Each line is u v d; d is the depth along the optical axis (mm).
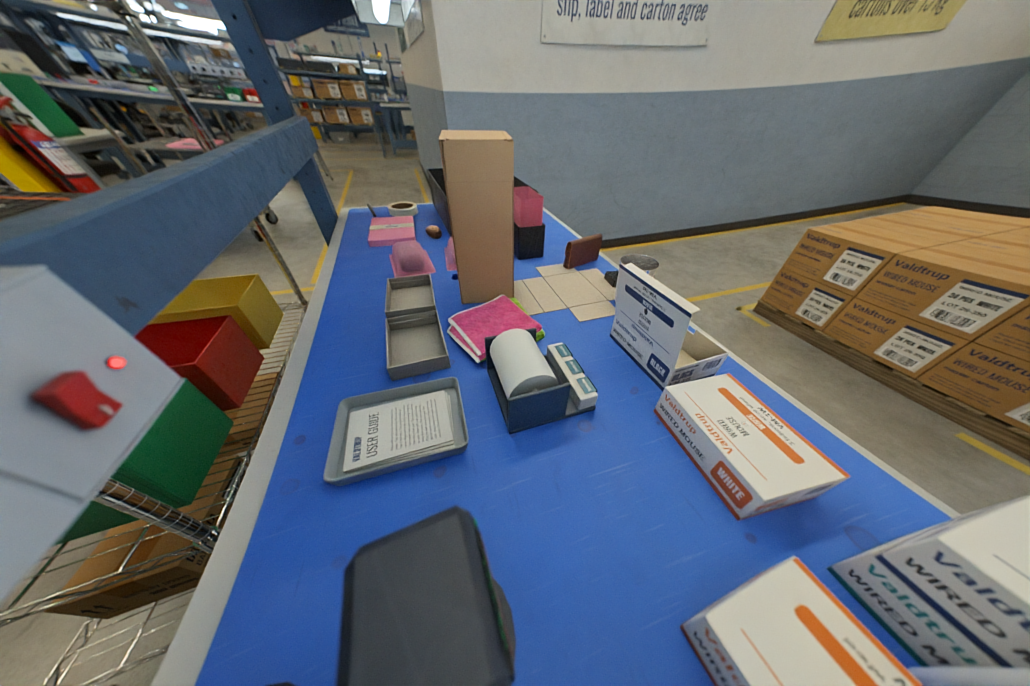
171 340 896
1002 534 244
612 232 3027
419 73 2978
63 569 1082
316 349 542
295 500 349
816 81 2768
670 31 2165
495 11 1832
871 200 3993
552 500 350
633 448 402
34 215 238
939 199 3977
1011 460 1423
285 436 410
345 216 1083
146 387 203
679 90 2422
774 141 2994
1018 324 1362
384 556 178
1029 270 1423
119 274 254
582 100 2240
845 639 236
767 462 333
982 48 3142
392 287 695
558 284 731
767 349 1938
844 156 3401
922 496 373
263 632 272
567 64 2086
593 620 276
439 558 178
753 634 233
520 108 2145
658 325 439
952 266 1465
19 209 758
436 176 1149
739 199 3295
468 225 552
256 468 380
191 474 684
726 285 2560
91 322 183
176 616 978
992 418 1474
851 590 297
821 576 308
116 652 936
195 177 364
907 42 2844
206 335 913
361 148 7372
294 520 334
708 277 2667
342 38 9476
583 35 2016
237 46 783
